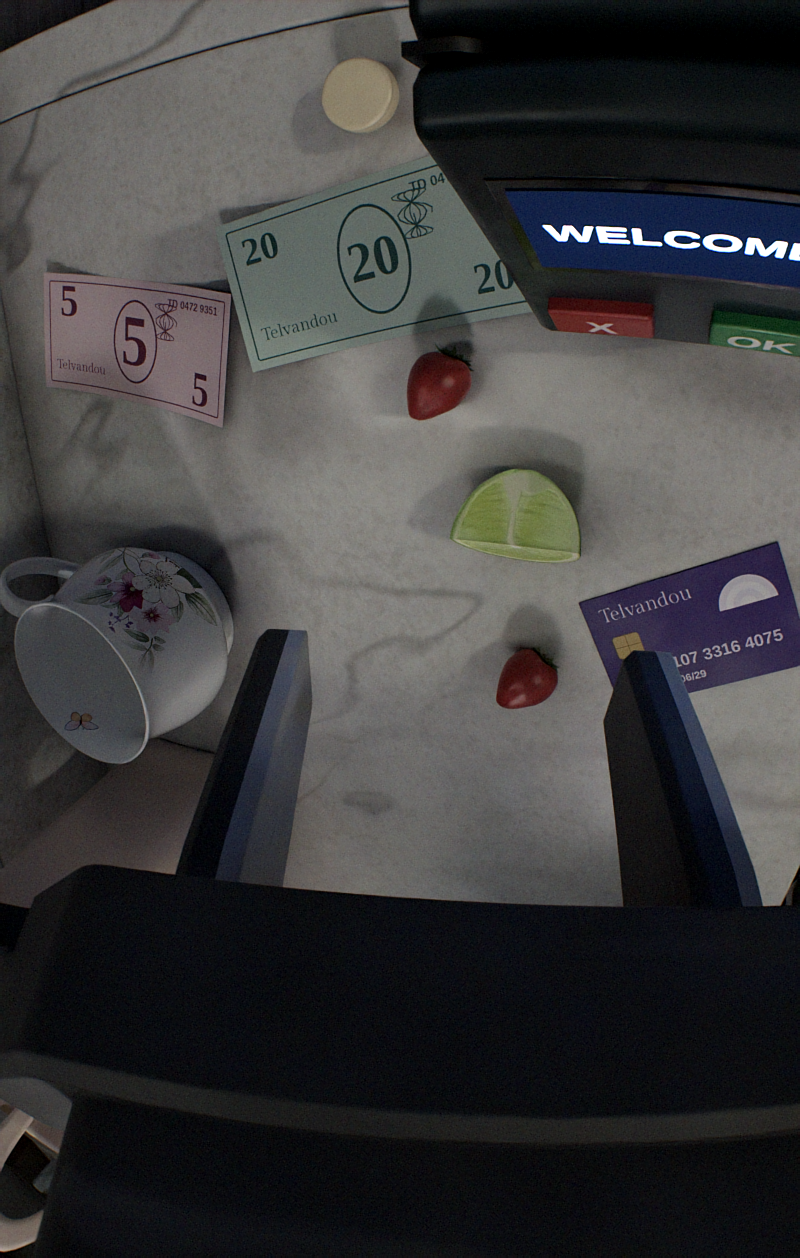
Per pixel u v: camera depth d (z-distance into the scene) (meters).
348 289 0.268
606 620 0.288
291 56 0.226
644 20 0.071
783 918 0.066
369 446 0.299
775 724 0.274
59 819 0.396
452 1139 0.054
